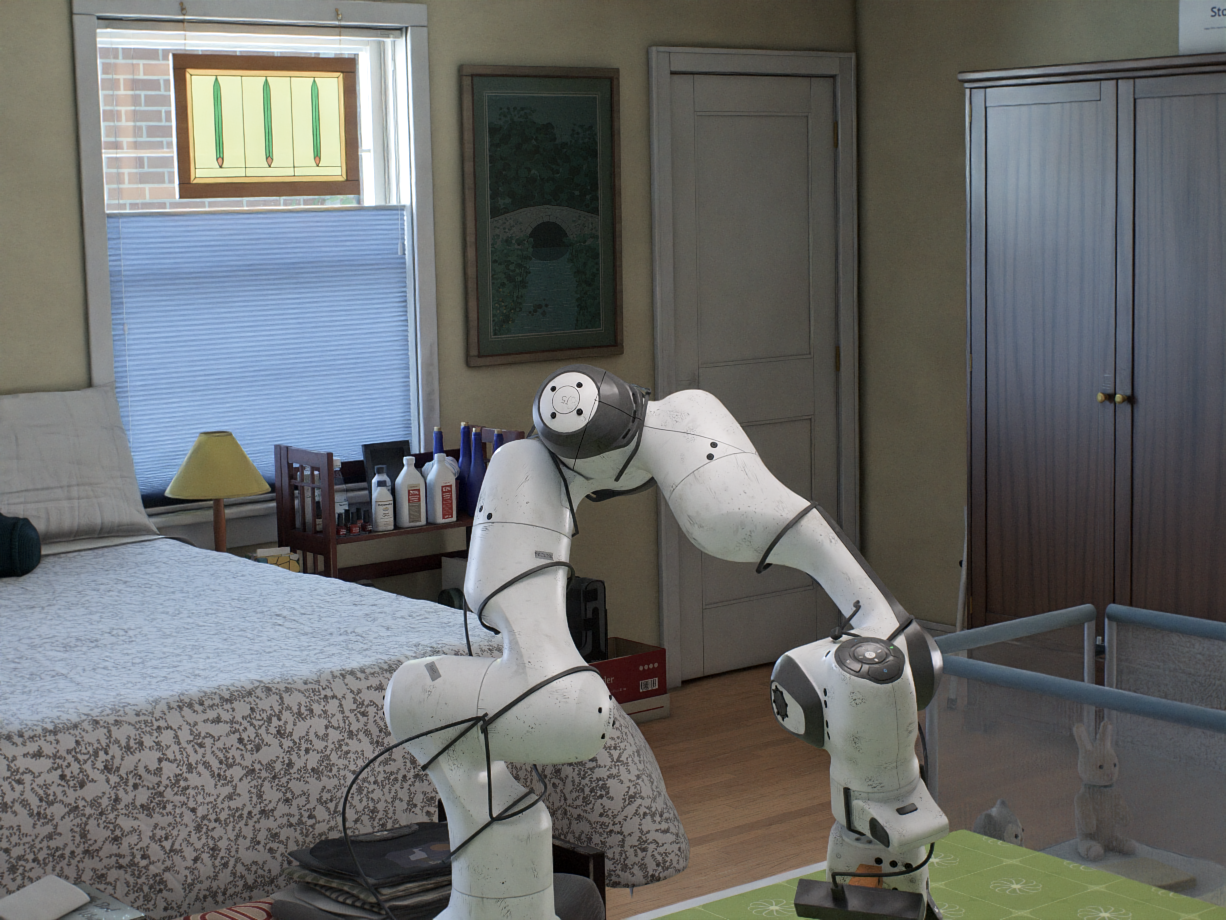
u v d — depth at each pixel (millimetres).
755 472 2247
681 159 6989
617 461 2310
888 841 2060
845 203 7450
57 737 3510
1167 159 5759
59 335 5675
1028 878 2787
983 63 7012
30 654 4079
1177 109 5719
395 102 6277
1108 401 5981
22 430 5324
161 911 3601
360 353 6298
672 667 7117
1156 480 5886
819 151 7379
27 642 4158
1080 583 6127
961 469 7254
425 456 6338
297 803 3765
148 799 3576
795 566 2278
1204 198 5679
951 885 2766
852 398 7550
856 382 7549
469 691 2263
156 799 3583
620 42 6788
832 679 2072
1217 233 5658
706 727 6600
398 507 6011
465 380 6517
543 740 2235
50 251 5640
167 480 5928
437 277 6421
